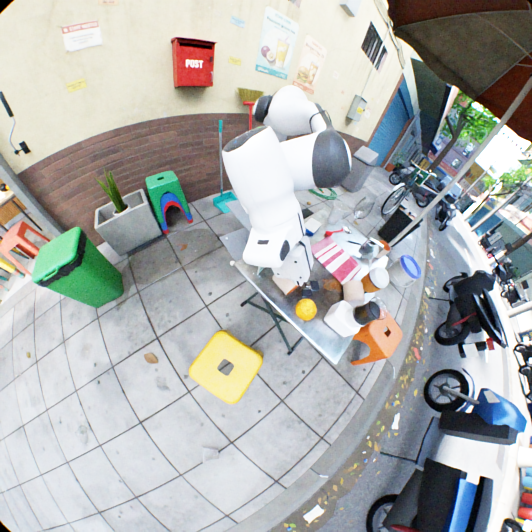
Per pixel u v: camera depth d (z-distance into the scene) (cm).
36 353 36.8
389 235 173.1
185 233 125.7
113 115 46.6
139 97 49.0
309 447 56.8
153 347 74.0
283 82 94.5
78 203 65.4
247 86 84.6
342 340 46.1
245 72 72.4
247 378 52.2
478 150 30.7
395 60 95.7
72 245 43.8
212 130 104.2
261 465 47.9
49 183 39.7
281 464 49.3
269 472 45.6
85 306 71.3
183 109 74.9
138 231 99.8
